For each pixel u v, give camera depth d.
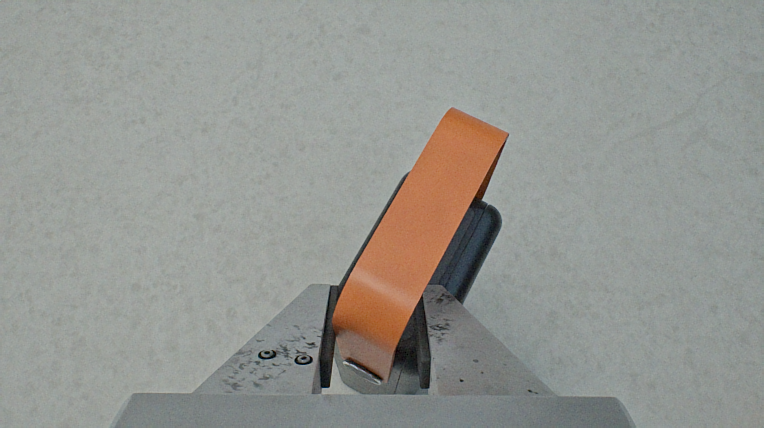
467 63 0.340
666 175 0.317
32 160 0.315
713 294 0.294
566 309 0.290
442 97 0.332
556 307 0.291
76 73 0.335
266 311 0.288
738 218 0.308
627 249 0.302
